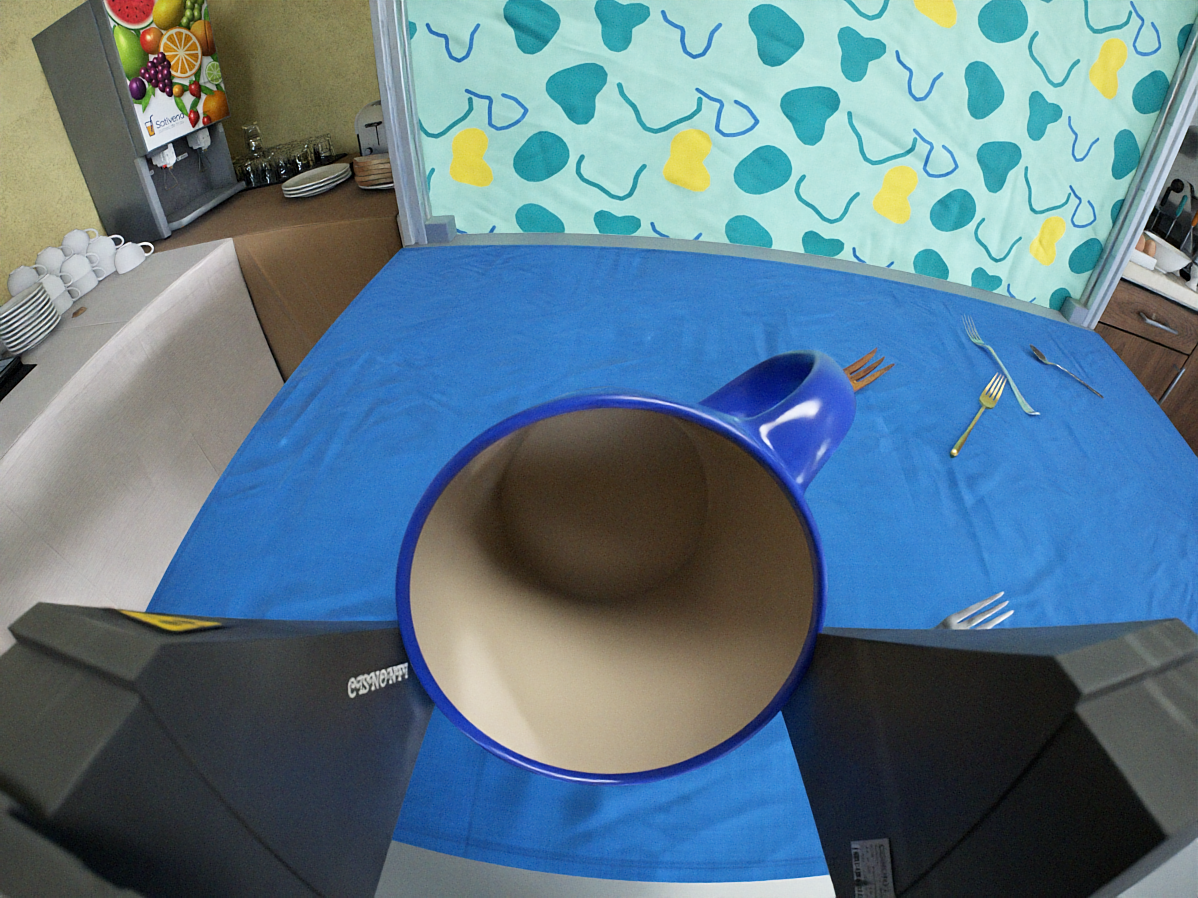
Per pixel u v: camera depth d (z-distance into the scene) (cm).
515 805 24.3
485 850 22.3
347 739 6.4
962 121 53.4
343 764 6.1
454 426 45.1
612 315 58.2
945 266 71.4
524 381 49.6
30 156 64.3
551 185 70.2
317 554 35.2
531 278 64.6
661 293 62.2
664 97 59.1
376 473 41.0
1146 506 39.1
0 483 43.0
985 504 39.7
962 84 49.3
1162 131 41.3
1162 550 34.7
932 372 53.4
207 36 83.3
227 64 115.0
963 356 56.5
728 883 21.3
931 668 5.2
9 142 57.1
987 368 55.1
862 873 5.6
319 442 43.4
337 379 50.0
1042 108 47.8
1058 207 58.3
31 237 72.3
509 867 21.8
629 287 63.1
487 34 52.9
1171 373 93.8
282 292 105.0
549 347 53.6
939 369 53.9
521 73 57.4
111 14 53.6
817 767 8.1
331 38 114.2
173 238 101.5
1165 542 35.4
